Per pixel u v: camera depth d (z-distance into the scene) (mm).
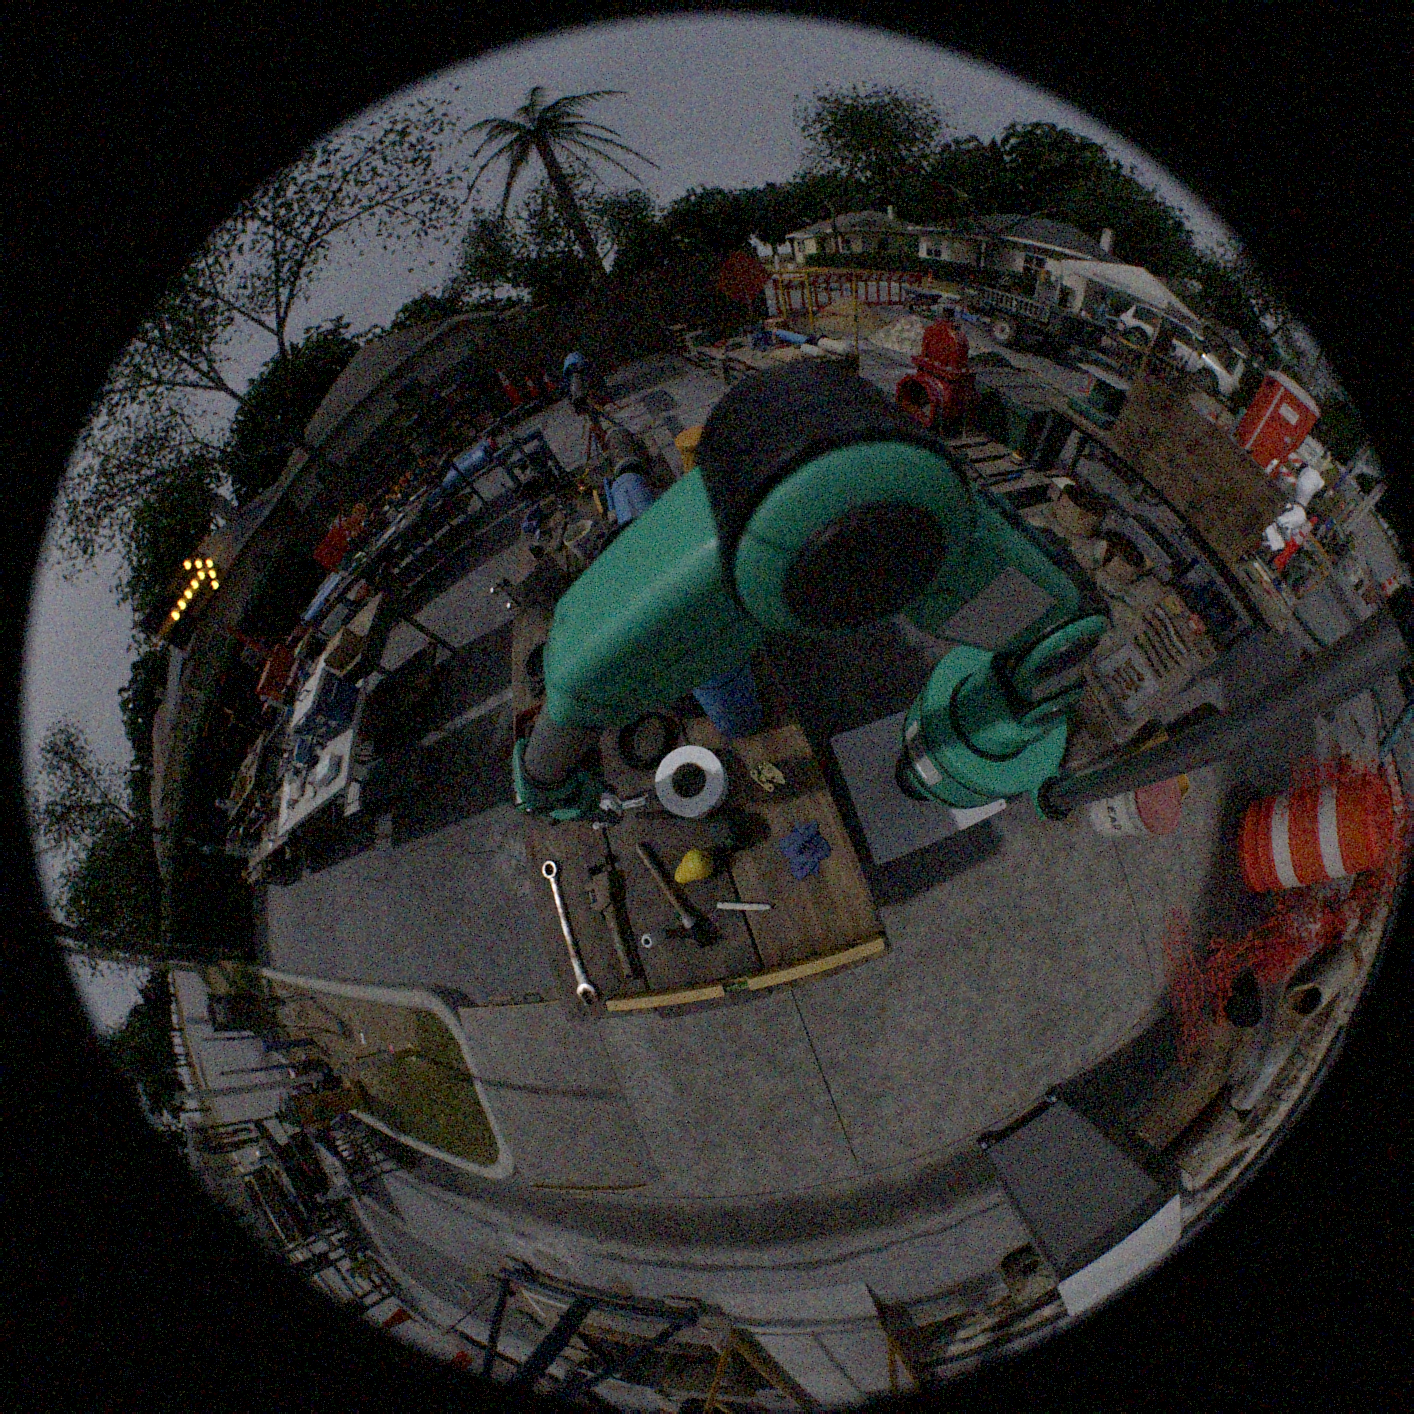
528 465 1387
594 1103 1074
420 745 1924
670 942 682
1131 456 815
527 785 391
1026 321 2562
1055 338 2441
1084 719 1029
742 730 781
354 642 1532
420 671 2164
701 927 667
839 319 4009
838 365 2382
